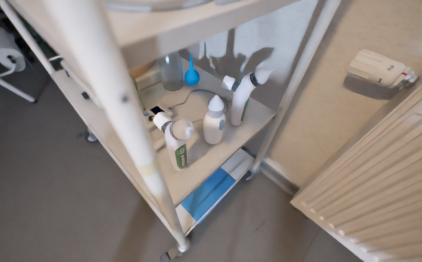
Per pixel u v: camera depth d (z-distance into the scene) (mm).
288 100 511
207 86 666
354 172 441
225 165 788
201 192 705
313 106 563
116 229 743
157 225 756
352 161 434
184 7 177
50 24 146
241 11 195
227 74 752
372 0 359
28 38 597
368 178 430
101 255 685
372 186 435
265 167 907
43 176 881
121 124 138
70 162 934
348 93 476
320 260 695
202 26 169
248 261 686
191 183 423
